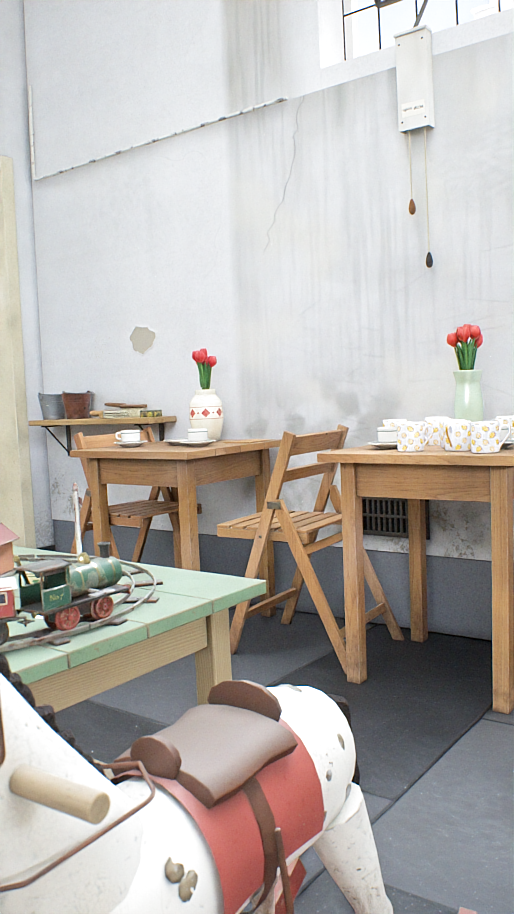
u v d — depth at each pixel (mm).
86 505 3215
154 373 3658
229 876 696
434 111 2717
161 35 3443
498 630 2143
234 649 2764
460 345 2746
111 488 3912
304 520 2786
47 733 595
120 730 2165
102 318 3838
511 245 2603
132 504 3418
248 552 3417
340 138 2953
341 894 1398
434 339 2803
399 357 2894
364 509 3042
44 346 4128
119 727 2186
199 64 3328
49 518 4208
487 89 2596
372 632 2956
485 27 2577
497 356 2669
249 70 3175
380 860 1499
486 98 2602
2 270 3969
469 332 2546
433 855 1505
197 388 3506
